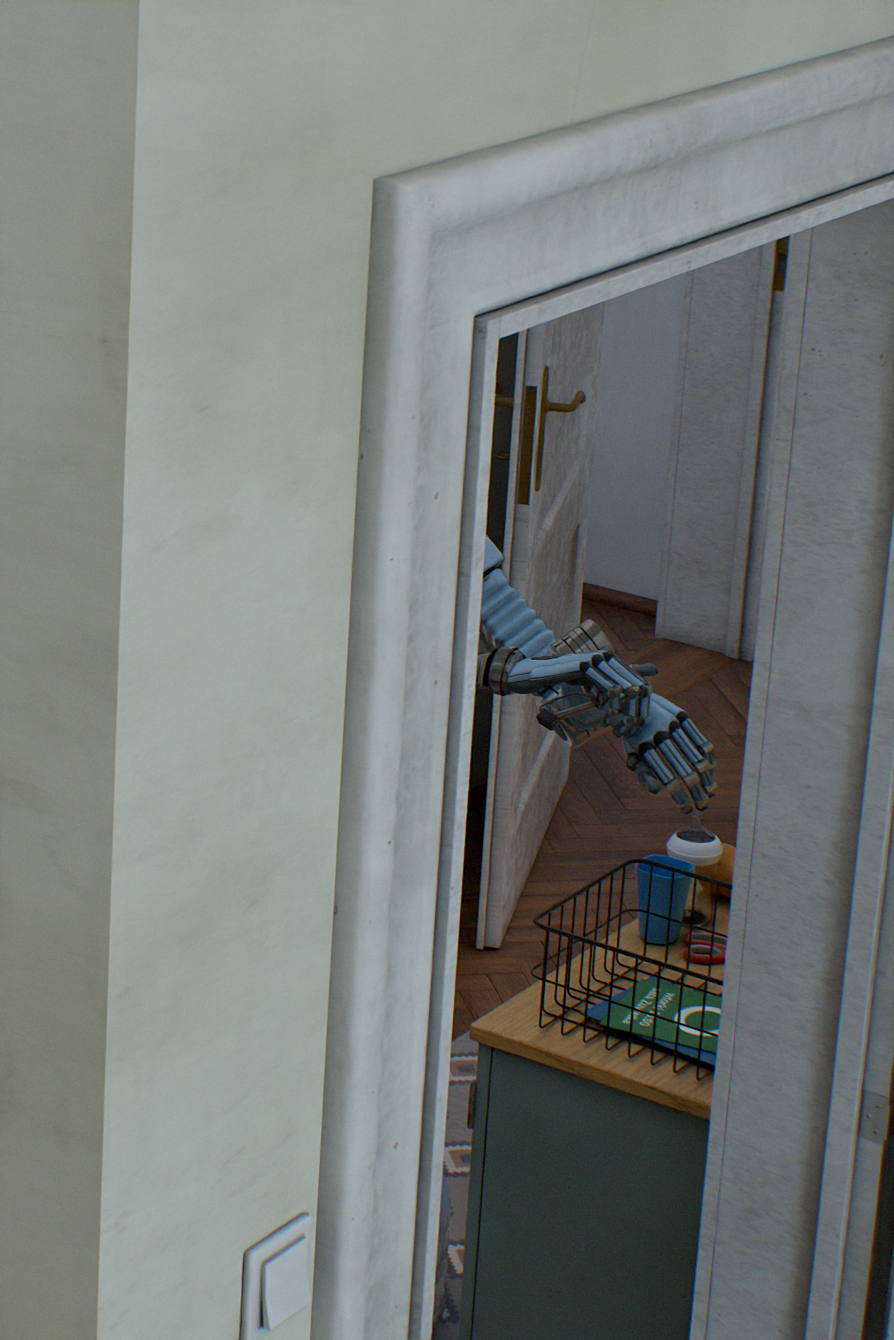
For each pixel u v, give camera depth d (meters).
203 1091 2.571
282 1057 2.654
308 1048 2.683
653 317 8.173
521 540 6.249
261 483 2.453
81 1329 2.533
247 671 2.492
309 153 2.410
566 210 2.687
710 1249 3.811
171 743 2.433
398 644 2.596
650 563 8.341
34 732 2.419
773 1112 3.719
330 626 2.571
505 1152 4.201
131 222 2.260
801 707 3.579
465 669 2.690
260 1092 2.639
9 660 2.417
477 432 2.630
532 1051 4.128
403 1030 2.768
